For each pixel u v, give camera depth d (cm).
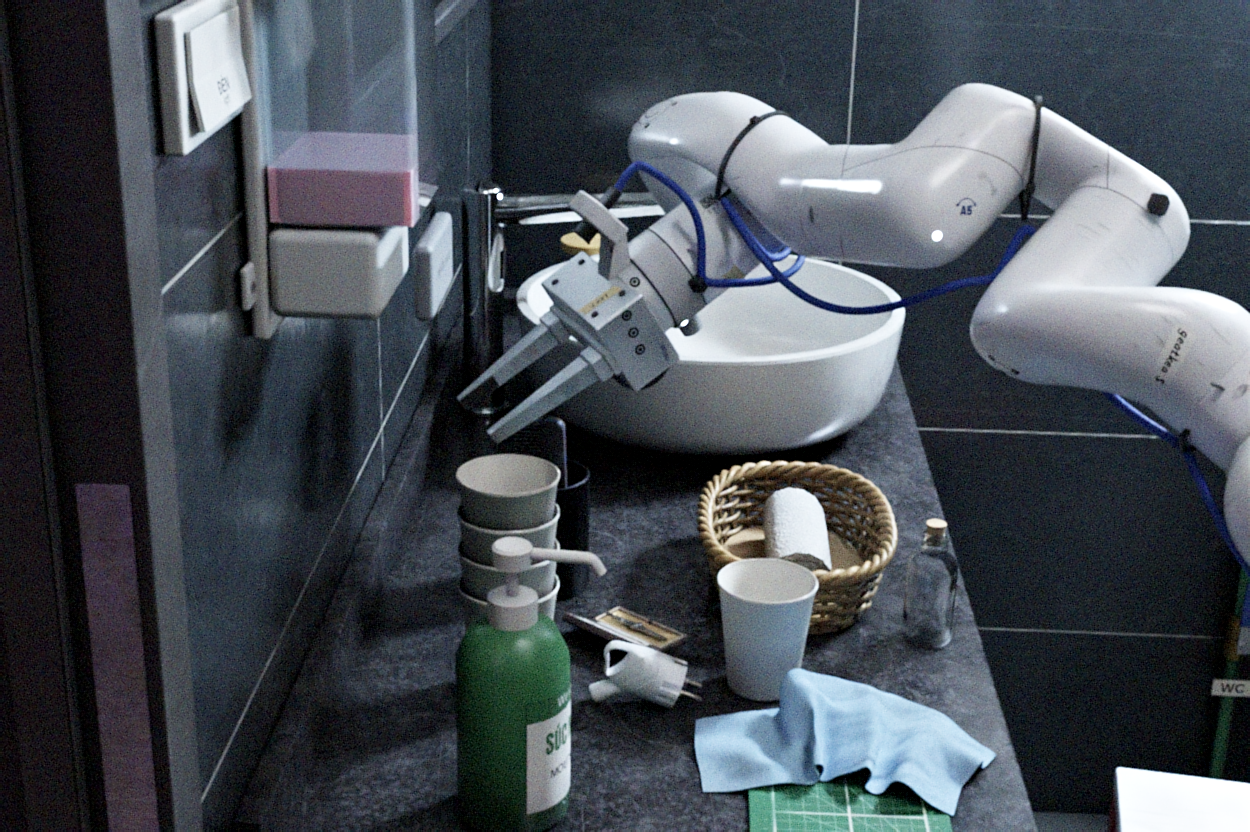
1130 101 224.3
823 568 143.3
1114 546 246.2
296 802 117.0
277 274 105.8
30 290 80.0
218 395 100.9
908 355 237.6
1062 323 111.5
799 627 129.7
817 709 124.1
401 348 163.9
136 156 80.9
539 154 230.0
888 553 142.1
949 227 119.2
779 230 130.6
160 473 86.3
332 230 105.3
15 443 82.3
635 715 129.5
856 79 224.8
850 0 221.3
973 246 231.9
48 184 79.1
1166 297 110.5
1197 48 221.6
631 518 162.4
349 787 119.9
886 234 120.5
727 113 133.6
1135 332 110.1
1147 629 250.5
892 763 121.8
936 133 120.8
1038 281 114.9
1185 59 222.2
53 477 83.7
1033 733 257.3
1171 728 256.0
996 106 121.1
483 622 112.7
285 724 117.8
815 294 196.6
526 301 180.3
